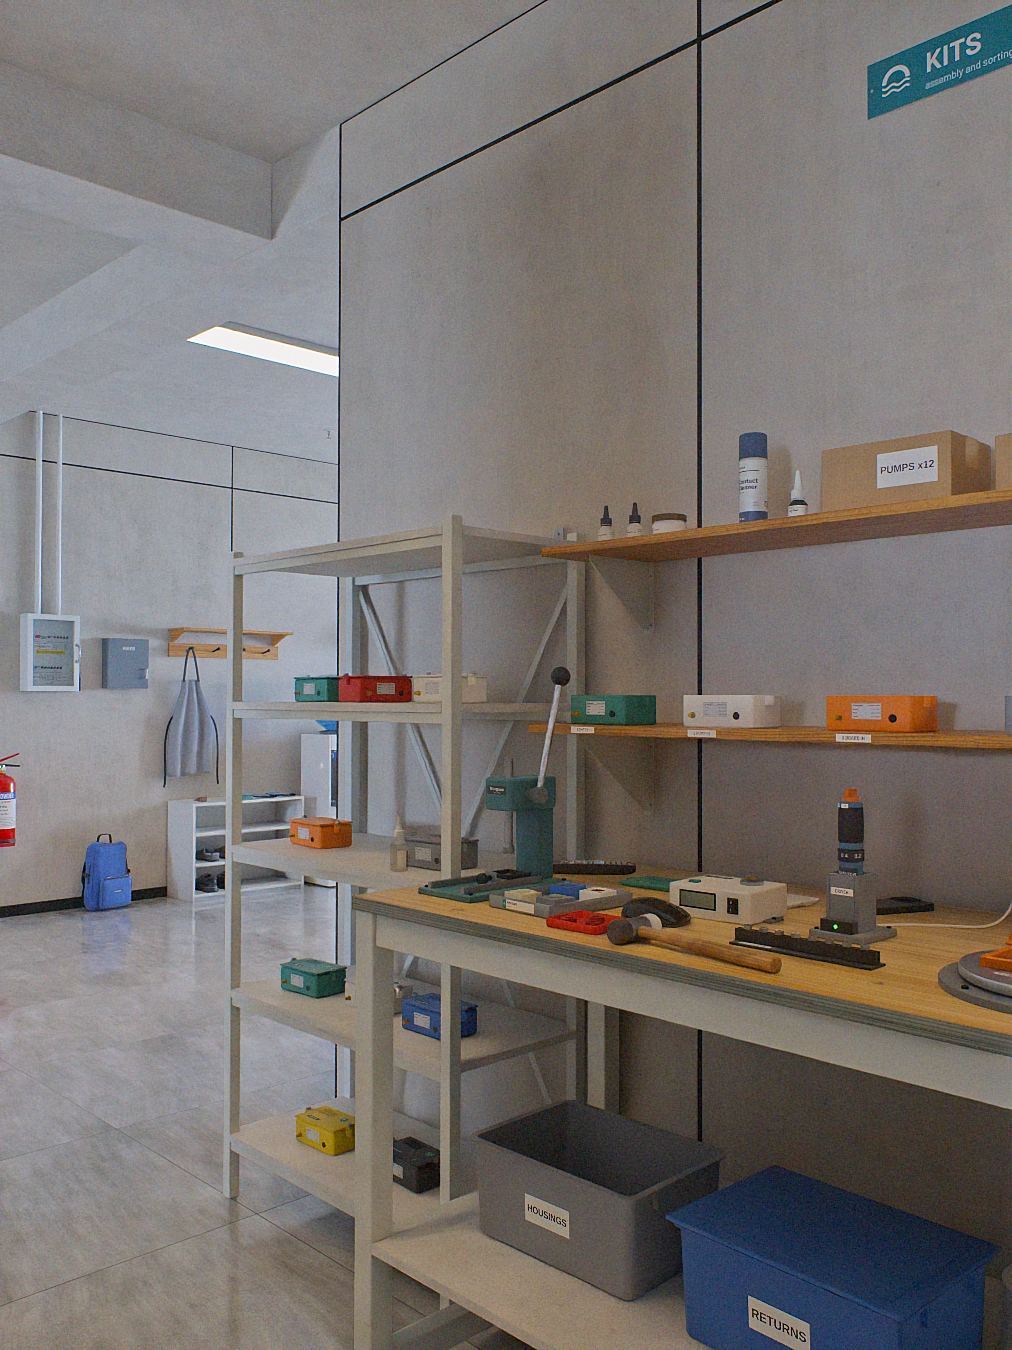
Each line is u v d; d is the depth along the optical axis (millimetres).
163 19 2783
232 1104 2864
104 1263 2527
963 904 1948
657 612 2431
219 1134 3273
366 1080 2011
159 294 4061
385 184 3130
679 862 2380
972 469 1828
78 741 6779
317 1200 2846
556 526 2648
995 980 1330
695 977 1500
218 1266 2515
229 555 2896
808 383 2177
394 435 3086
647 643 2450
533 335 2710
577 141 2617
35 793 6599
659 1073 2410
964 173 1965
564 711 2508
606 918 1791
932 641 1994
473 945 1827
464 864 2467
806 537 2056
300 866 2656
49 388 5235
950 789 1967
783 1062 2196
